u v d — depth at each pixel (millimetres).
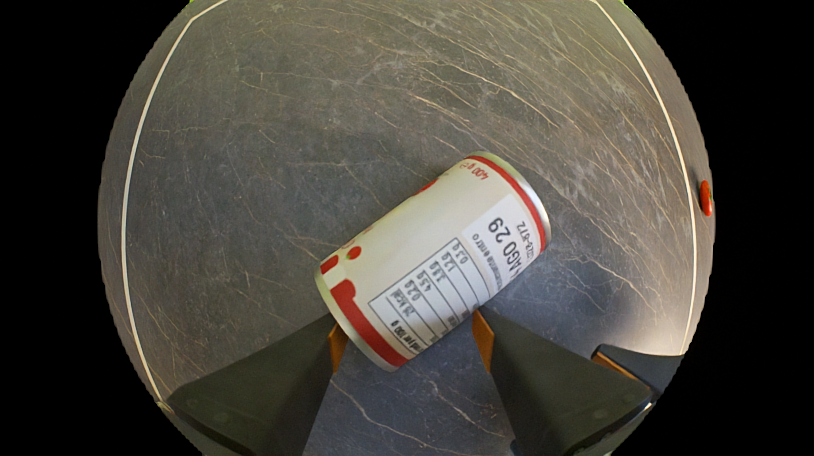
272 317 190
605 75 242
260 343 186
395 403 183
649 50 279
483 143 217
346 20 237
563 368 74
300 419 70
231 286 193
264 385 68
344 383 185
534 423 60
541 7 257
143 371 163
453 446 177
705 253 213
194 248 196
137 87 228
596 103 232
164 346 177
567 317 197
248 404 56
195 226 199
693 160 237
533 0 259
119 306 175
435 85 225
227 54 229
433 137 217
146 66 237
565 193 214
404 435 178
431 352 191
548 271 203
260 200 204
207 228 199
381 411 182
